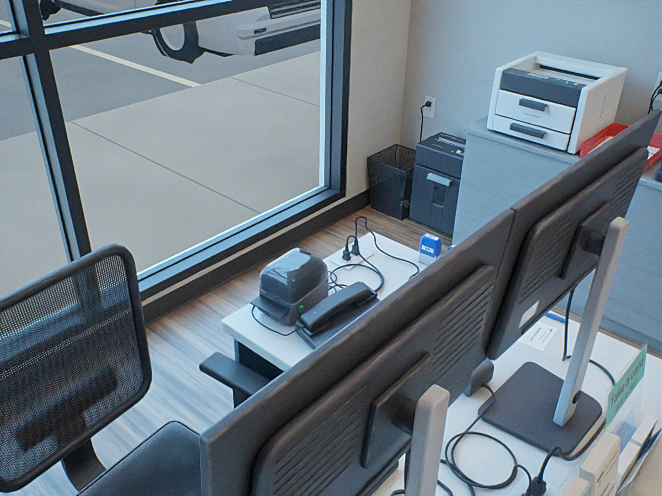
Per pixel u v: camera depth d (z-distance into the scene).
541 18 2.958
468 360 0.965
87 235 2.424
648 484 1.216
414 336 0.750
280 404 0.609
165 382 2.510
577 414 1.340
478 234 0.836
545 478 1.222
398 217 3.615
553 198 0.990
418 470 0.780
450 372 0.920
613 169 1.131
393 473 1.225
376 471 0.857
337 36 3.119
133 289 1.564
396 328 0.748
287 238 3.319
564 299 2.880
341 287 1.698
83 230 2.403
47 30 2.083
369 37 3.229
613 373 1.467
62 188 2.299
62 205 2.357
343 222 3.586
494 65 3.199
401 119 3.711
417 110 3.612
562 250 1.084
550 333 1.582
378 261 1.843
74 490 2.094
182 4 2.447
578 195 1.045
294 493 0.673
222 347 2.687
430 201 3.431
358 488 0.830
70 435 1.591
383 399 0.734
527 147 2.701
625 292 2.673
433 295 0.793
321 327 1.523
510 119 2.726
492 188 2.907
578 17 2.849
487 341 1.073
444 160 3.268
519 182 2.803
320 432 0.659
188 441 1.669
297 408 0.641
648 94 2.780
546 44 2.988
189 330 2.777
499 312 1.045
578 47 2.898
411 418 0.766
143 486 1.550
